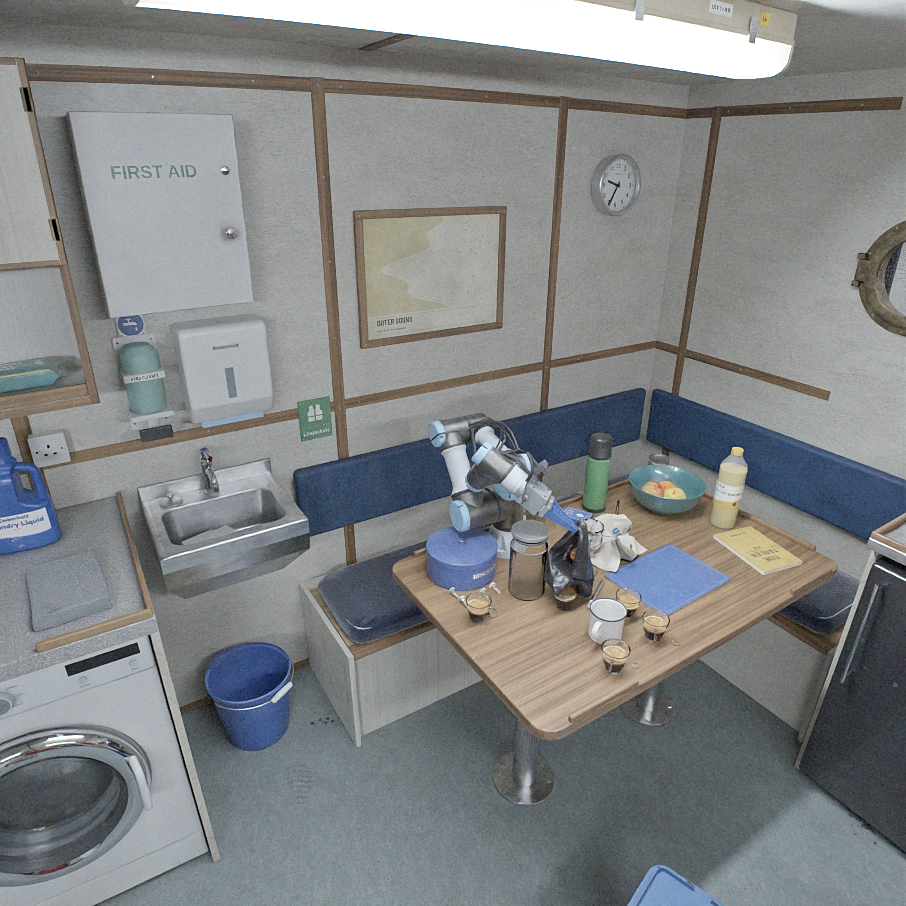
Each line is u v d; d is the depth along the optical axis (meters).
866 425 2.130
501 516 1.766
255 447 1.994
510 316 2.349
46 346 1.571
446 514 2.538
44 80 1.382
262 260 1.796
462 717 2.211
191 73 1.532
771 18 1.206
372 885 1.675
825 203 2.081
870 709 1.709
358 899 1.641
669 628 1.549
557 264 2.373
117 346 1.662
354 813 1.871
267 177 1.721
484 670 1.419
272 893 1.651
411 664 2.133
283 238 1.805
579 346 2.596
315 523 2.159
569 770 2.013
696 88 2.386
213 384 1.737
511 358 2.425
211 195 1.525
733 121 2.291
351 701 2.010
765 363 2.406
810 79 2.026
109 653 1.360
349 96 1.757
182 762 1.577
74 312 1.330
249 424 1.952
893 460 2.077
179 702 2.182
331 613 2.115
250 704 1.949
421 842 1.790
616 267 2.547
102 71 1.434
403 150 1.899
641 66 1.976
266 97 1.646
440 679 2.243
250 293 1.662
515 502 1.770
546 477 2.778
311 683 2.352
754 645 2.230
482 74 1.943
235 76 1.586
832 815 1.853
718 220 2.439
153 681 1.449
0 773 1.276
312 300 1.920
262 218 1.754
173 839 1.651
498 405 2.476
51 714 1.341
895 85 1.823
